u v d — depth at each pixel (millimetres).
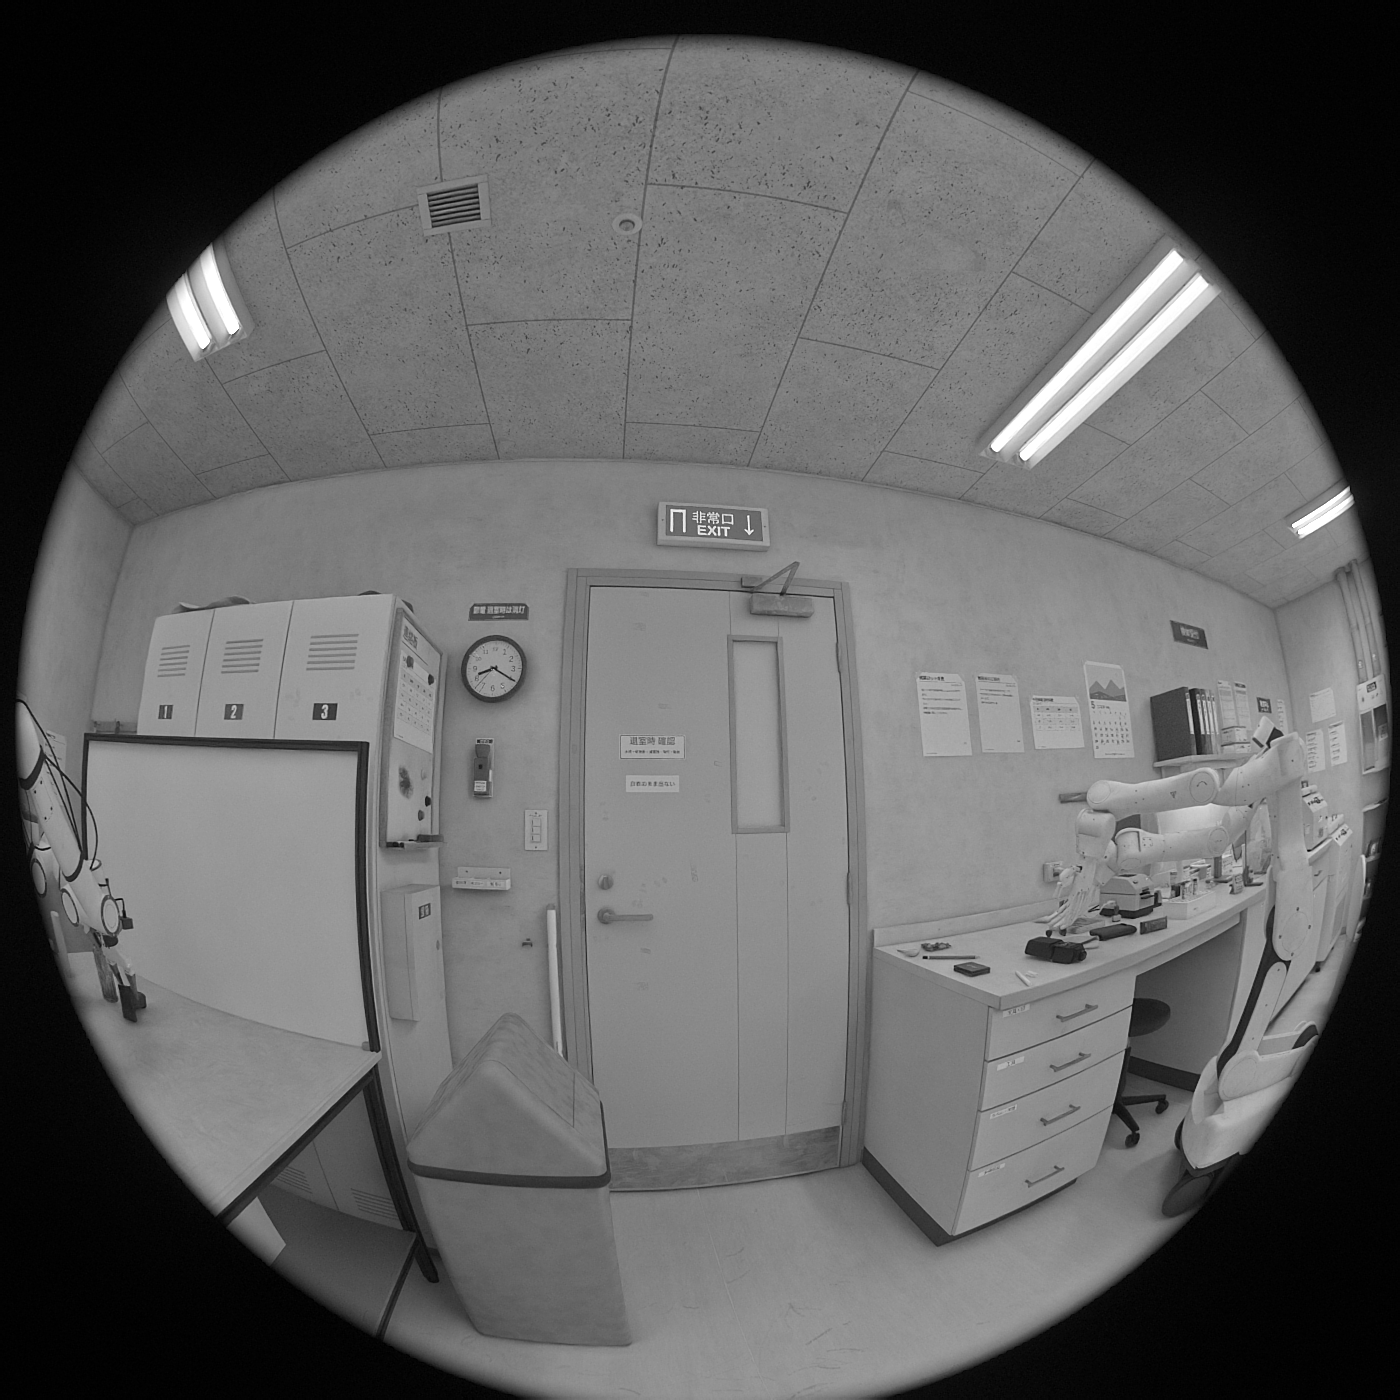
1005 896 1826
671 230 946
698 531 1834
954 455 1800
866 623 1918
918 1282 839
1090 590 2149
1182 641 2231
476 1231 691
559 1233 725
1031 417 1491
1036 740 1952
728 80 484
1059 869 1814
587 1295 694
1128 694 2088
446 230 830
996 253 889
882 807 1811
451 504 1773
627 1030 1559
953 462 1844
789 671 1831
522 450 1789
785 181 790
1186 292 671
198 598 1556
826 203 844
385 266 887
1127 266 736
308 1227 638
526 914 1590
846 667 1863
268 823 994
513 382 1441
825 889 1725
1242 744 1981
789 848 1731
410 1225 817
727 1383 512
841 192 804
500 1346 566
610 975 1584
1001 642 2002
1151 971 1718
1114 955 1139
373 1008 961
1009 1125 1015
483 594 1736
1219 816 2104
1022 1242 868
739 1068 1584
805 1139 1561
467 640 1703
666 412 1647
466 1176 713
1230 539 1923
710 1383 514
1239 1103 631
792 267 1059
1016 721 1951
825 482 2003
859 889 1739
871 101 498
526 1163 749
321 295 897
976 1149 994
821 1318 764
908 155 650
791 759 1781
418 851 1391
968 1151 1013
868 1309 768
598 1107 1001
